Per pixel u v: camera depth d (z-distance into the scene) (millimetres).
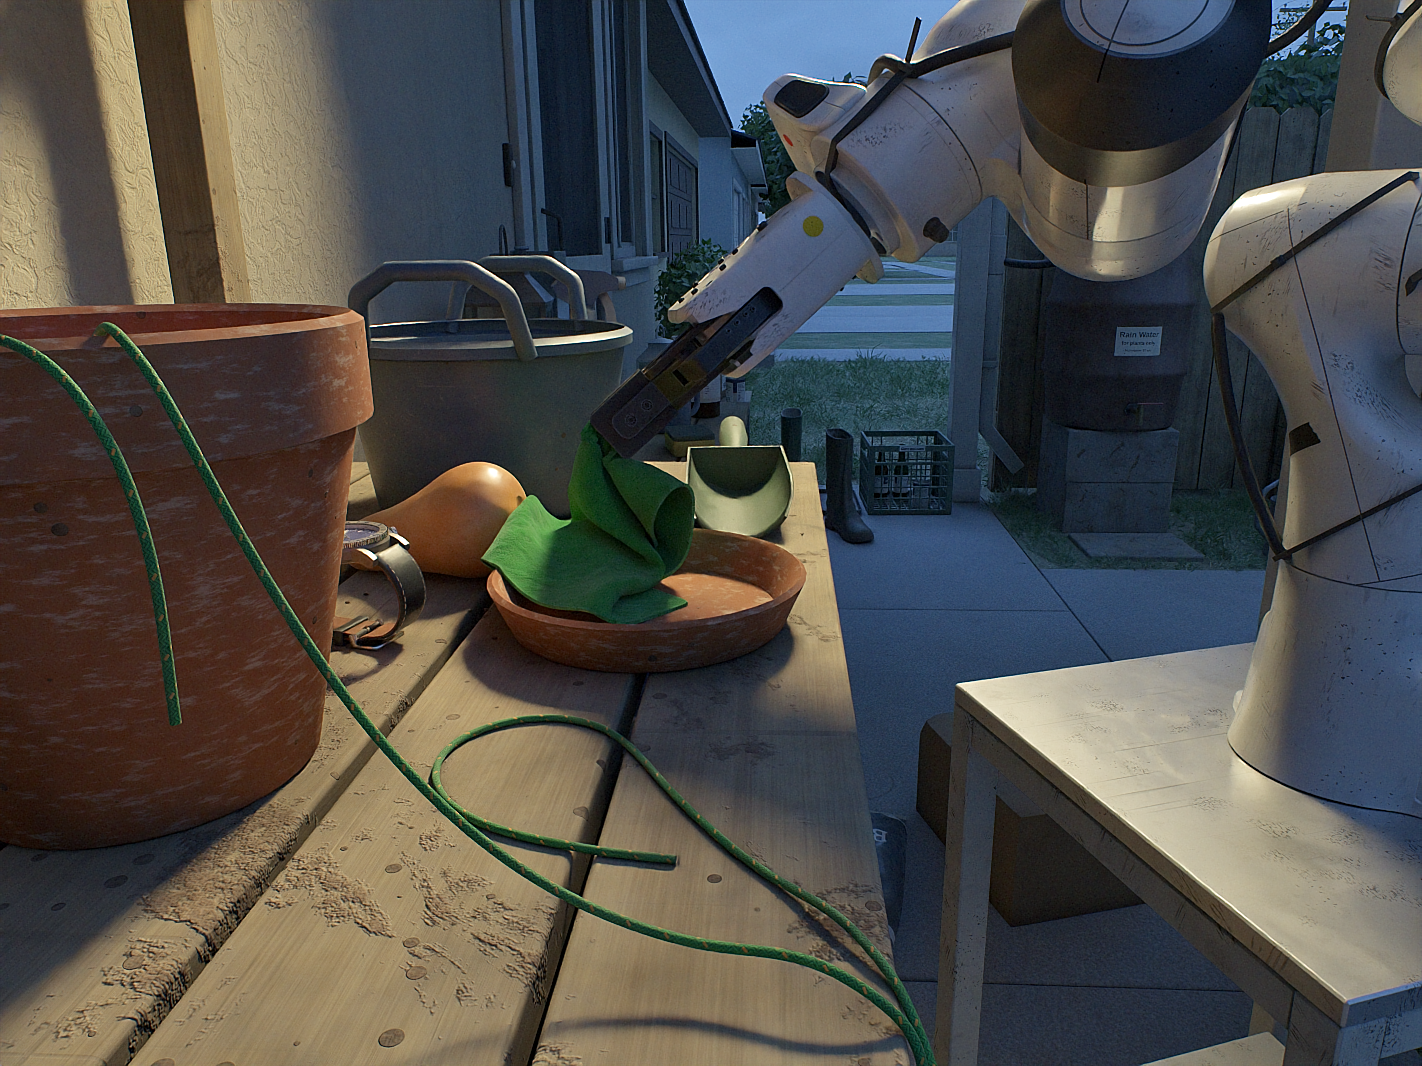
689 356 526
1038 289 4111
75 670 301
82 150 778
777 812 351
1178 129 409
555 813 351
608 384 722
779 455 783
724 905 302
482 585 586
